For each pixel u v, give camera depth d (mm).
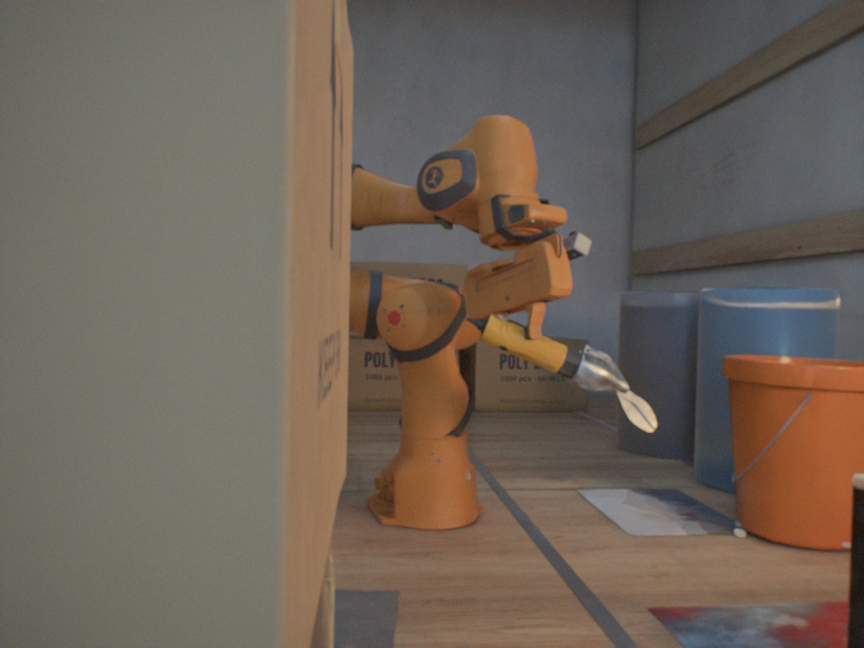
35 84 125
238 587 131
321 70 198
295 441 146
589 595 905
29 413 127
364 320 1242
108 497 129
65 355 127
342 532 1140
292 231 133
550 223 973
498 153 1006
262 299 130
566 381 2550
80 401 128
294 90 132
